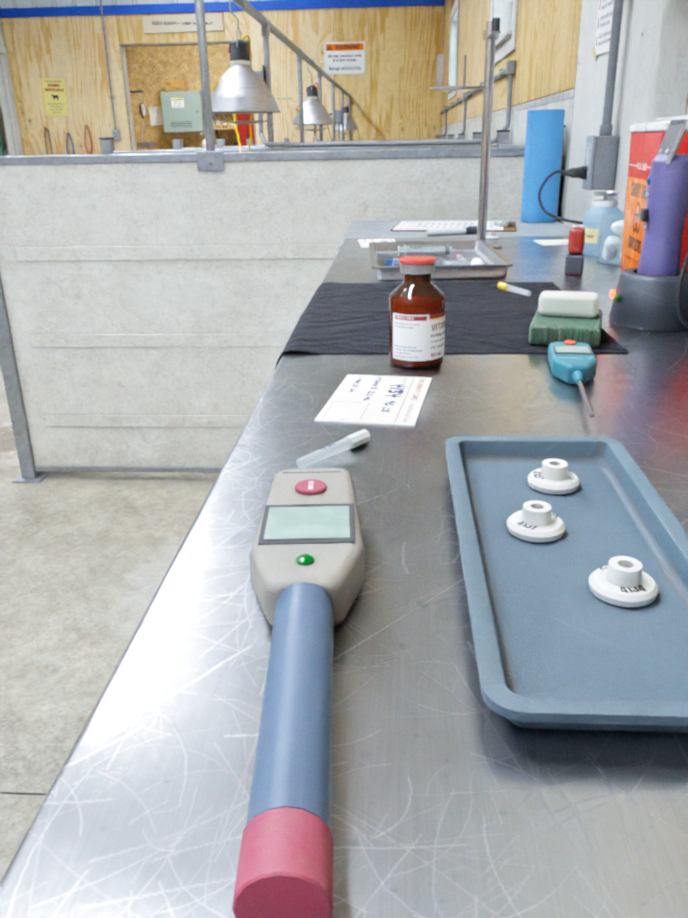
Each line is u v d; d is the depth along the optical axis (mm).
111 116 9196
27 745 1559
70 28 8870
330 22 8692
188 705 299
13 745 1559
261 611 358
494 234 1654
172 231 2451
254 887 201
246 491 481
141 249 2473
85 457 2764
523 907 218
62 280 2530
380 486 485
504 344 808
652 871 228
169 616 355
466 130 5698
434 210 2380
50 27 8878
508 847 237
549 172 2070
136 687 309
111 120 9212
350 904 220
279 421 600
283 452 540
